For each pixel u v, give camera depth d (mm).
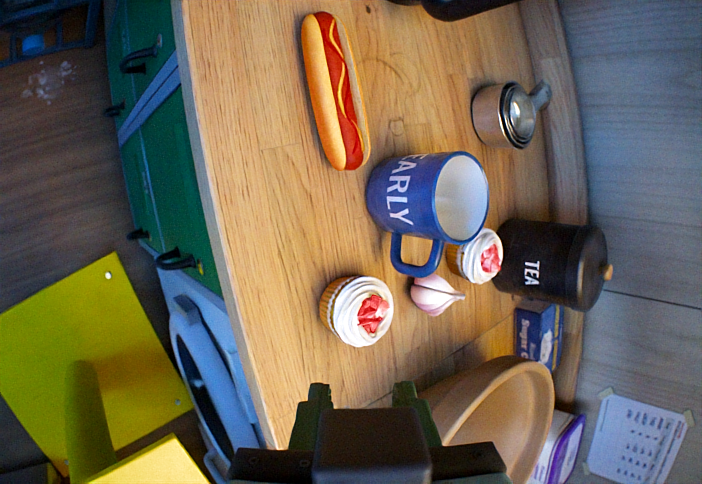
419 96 441
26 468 915
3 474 865
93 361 1073
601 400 613
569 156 567
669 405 481
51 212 984
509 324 593
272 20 339
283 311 381
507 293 554
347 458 102
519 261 497
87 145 1018
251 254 358
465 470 121
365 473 97
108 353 1098
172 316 849
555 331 593
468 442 528
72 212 1018
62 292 1010
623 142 492
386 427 117
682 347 458
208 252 480
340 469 98
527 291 502
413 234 388
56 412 1009
